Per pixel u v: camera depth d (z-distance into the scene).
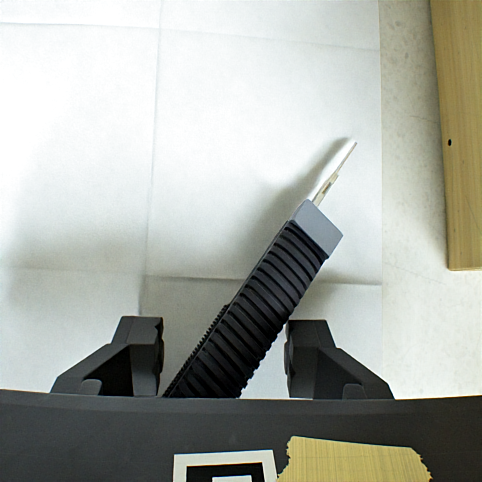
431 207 0.174
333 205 0.169
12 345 0.152
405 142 0.175
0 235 0.155
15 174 0.158
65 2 0.166
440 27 0.174
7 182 0.157
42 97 0.161
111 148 0.162
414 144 0.175
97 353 0.123
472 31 0.151
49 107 0.161
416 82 0.178
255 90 0.170
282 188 0.167
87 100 0.163
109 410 0.091
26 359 0.152
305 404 0.096
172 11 0.169
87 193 0.160
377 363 0.165
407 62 0.179
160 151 0.164
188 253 0.162
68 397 0.095
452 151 0.168
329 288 0.166
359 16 0.177
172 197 0.163
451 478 0.078
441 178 0.175
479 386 0.169
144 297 0.159
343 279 0.167
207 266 0.162
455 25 0.162
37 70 0.162
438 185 0.175
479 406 0.095
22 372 0.152
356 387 0.113
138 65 0.166
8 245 0.155
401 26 0.180
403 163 0.174
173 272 0.160
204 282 0.161
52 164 0.160
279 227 0.166
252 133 0.168
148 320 0.140
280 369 0.161
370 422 0.091
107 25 0.166
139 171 0.163
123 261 0.159
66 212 0.159
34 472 0.076
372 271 0.168
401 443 0.086
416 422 0.091
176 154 0.165
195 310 0.160
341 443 0.086
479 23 0.147
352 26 0.177
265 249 0.165
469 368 0.169
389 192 0.172
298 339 0.134
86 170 0.161
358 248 0.168
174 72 0.167
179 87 0.167
